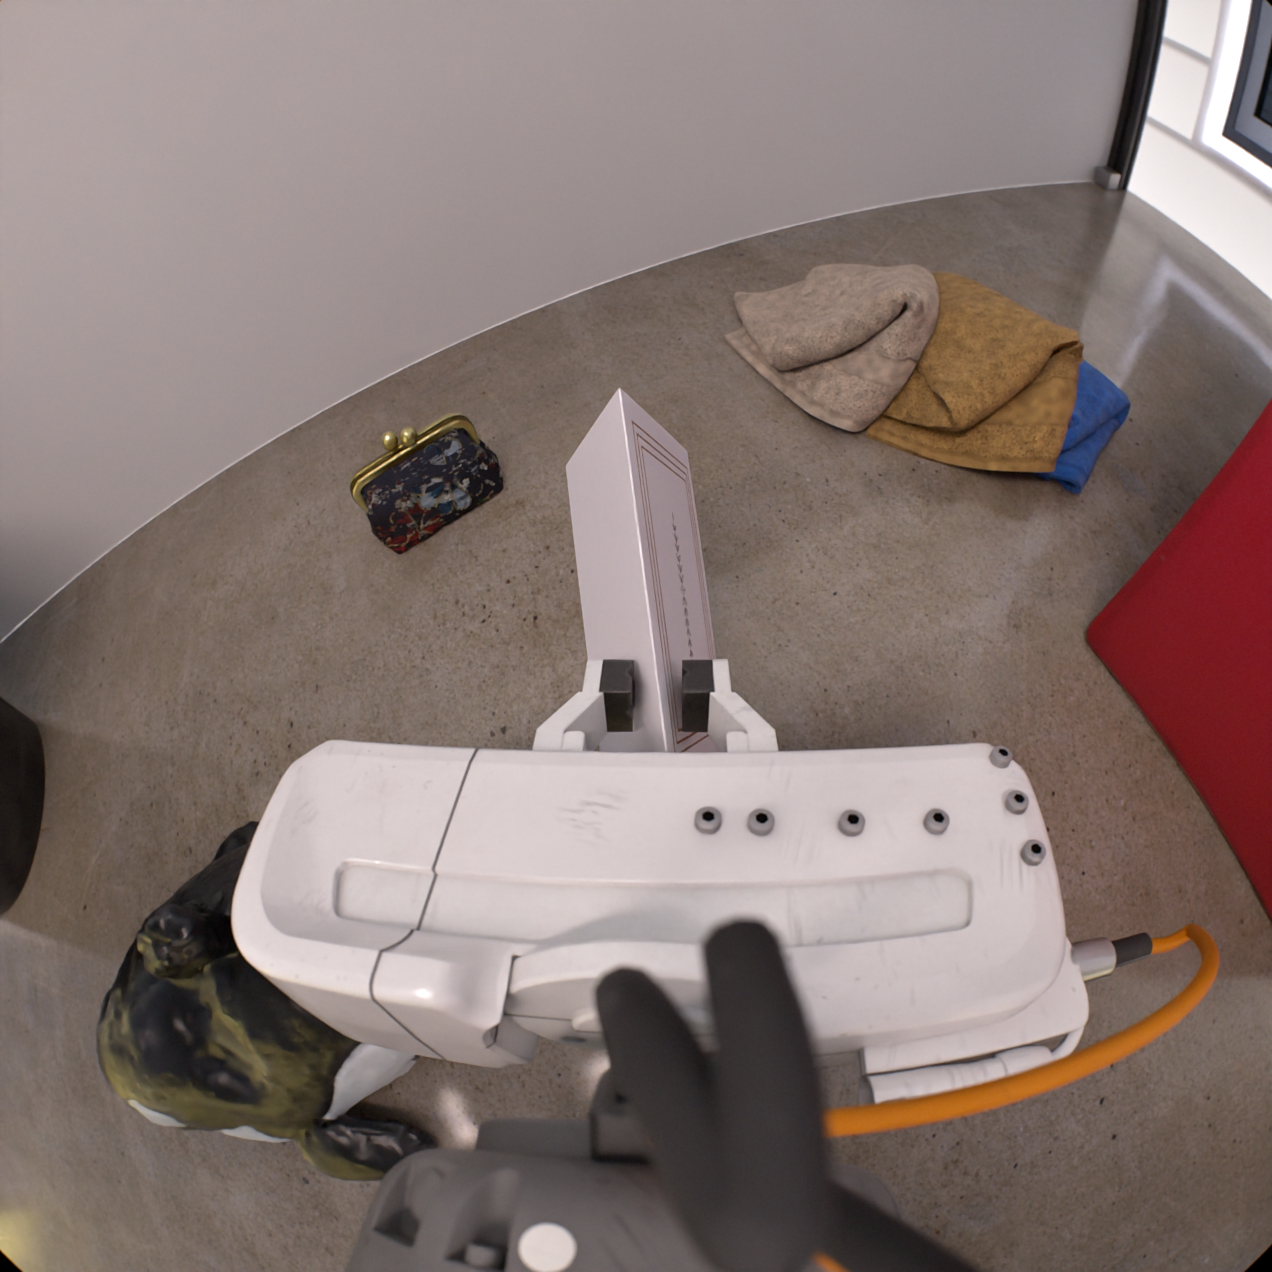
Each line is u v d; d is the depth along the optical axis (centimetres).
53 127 18.9
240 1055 19.8
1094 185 54.3
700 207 48.1
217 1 18.8
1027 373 31.1
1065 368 30.9
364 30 25.7
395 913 12.0
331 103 29.3
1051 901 10.9
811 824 13.3
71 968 29.5
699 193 46.8
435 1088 24.9
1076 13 32.4
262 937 10.3
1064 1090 19.6
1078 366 31.1
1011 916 10.8
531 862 12.9
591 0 29.1
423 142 34.8
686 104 38.9
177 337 37.7
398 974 9.7
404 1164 7.1
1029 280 44.9
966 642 31.3
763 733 16.6
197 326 38.0
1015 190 53.7
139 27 17.2
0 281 24.5
